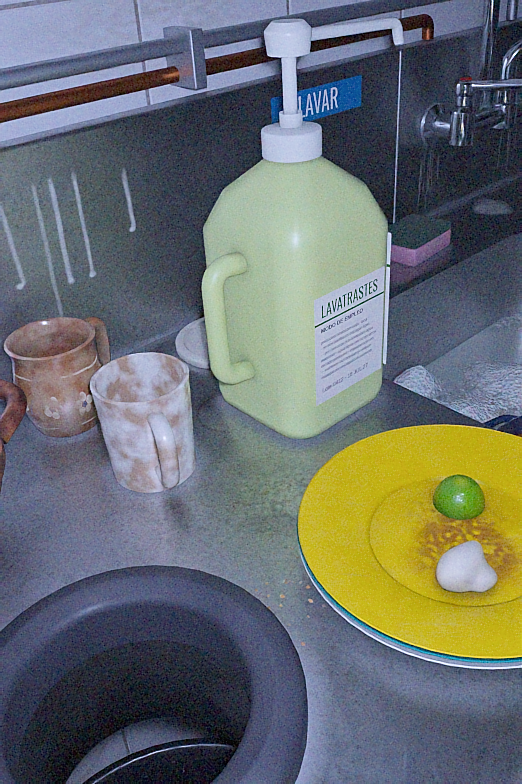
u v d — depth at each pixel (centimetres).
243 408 68.5
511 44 107.3
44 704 48.1
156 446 58.2
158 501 60.3
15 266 68.1
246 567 53.6
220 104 76.7
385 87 92.6
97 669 51.2
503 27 104.5
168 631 50.5
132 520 58.5
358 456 59.3
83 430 68.4
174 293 82.2
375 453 59.6
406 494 57.1
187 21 74.0
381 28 59.7
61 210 69.1
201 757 74.4
